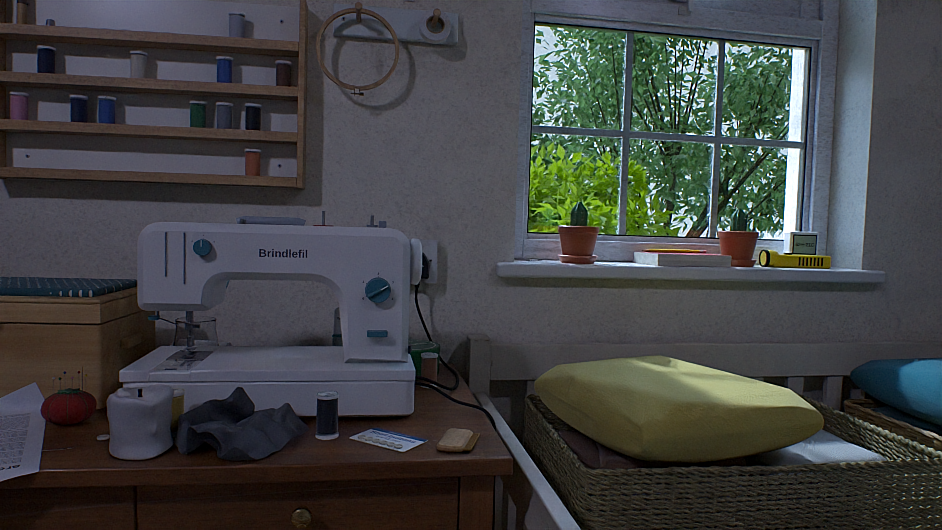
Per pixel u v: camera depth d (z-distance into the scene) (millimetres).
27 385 909
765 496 925
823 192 1595
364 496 782
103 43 1176
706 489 911
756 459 1060
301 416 899
